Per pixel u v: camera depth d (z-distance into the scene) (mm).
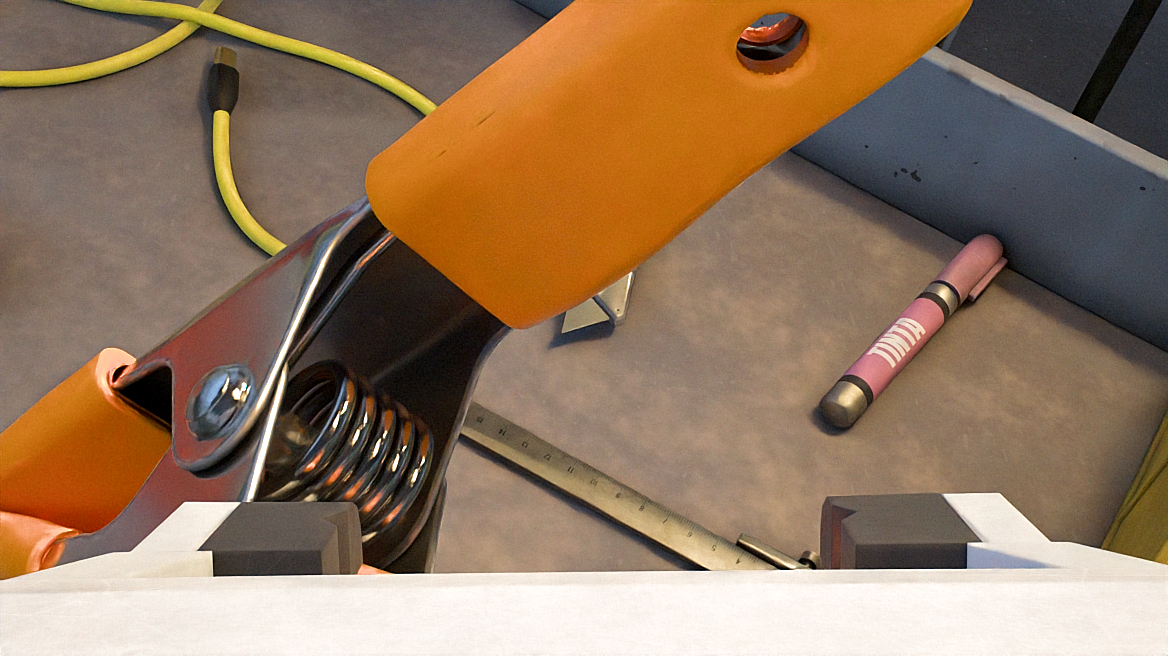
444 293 200
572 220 178
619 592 70
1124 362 640
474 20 725
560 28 168
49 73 635
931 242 672
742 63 168
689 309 616
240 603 70
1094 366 635
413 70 690
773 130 172
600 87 166
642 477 551
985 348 631
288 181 625
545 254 181
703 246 643
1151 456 594
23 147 611
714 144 173
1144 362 642
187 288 575
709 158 174
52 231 583
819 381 601
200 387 174
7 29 659
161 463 181
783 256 648
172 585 73
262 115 651
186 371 187
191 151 627
